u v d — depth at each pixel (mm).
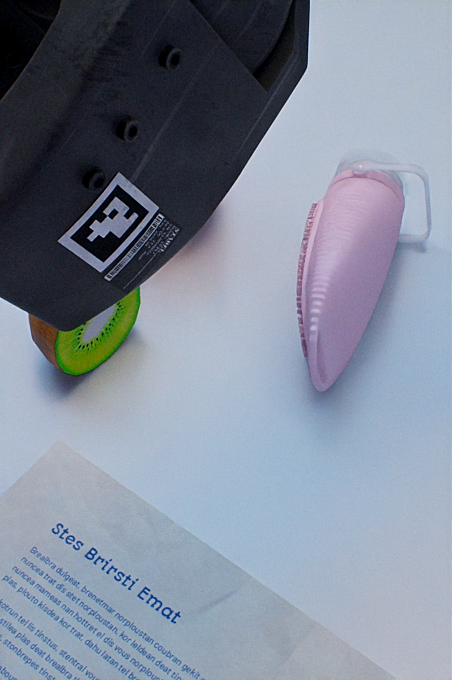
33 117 315
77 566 562
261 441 594
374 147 700
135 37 318
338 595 546
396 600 543
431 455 583
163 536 568
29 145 315
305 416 600
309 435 594
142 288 652
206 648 536
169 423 603
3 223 321
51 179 321
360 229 594
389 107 717
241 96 363
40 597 554
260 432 597
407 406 600
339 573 552
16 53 358
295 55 375
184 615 545
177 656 534
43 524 575
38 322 590
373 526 564
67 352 597
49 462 595
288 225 671
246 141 375
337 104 721
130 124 327
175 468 588
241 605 546
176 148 351
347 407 602
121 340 627
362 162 644
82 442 600
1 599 555
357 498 573
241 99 364
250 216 676
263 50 368
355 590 547
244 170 696
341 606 543
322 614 541
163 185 354
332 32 757
